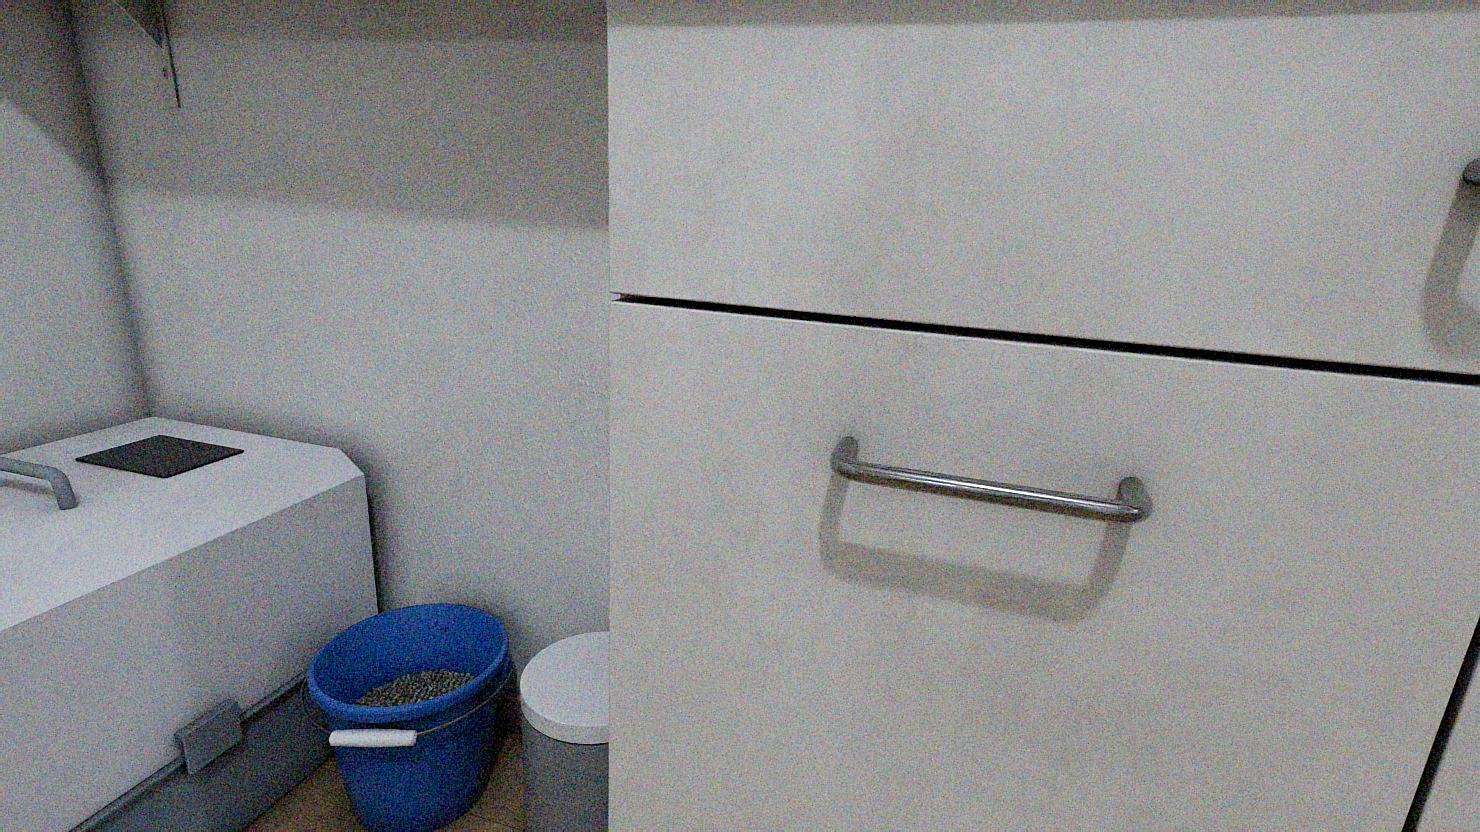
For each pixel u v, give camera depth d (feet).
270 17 2.984
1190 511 1.110
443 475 3.330
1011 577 1.216
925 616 1.279
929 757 1.348
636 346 1.310
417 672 3.391
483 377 3.130
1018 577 1.213
